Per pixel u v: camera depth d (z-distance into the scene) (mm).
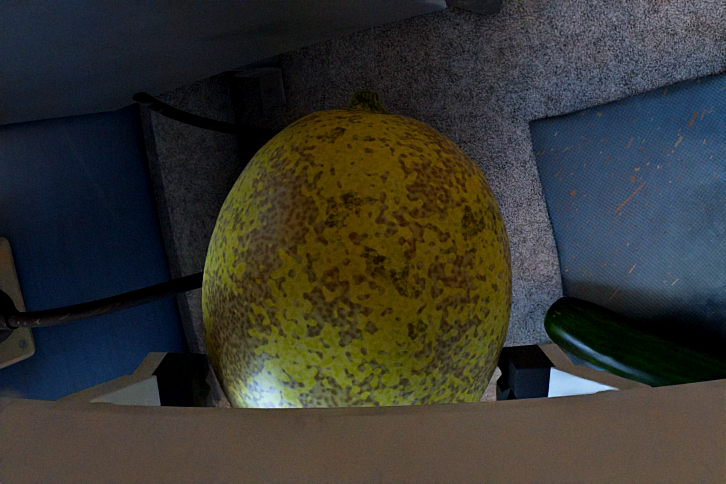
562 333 367
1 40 149
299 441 86
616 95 352
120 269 417
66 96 273
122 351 413
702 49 320
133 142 431
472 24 385
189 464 78
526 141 387
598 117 359
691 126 333
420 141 129
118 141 418
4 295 260
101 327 399
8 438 79
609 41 346
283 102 470
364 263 113
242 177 132
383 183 117
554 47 363
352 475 78
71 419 87
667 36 328
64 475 72
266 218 118
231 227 125
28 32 150
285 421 92
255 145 498
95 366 391
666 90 335
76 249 384
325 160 120
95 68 227
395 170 119
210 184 472
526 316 415
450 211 122
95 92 285
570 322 365
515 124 388
